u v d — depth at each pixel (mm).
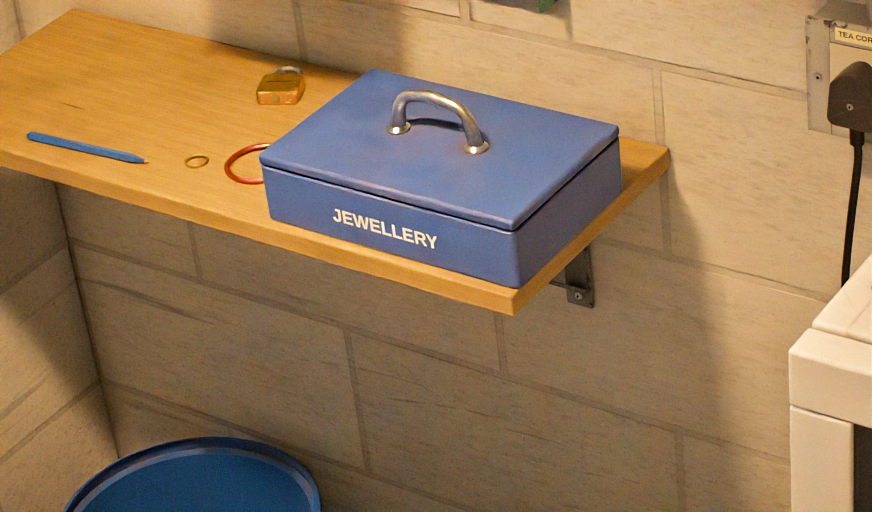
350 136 1907
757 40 1856
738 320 2028
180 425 2622
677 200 1997
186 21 2255
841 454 1376
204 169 2021
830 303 1393
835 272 1934
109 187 2027
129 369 2624
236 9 2203
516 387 2248
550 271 1839
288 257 2350
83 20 2313
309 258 2332
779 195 1926
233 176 1994
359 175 1850
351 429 2438
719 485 2151
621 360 2142
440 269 1840
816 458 1390
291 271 2359
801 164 1895
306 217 1904
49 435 2612
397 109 1891
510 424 2282
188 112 2117
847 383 1344
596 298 2119
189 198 1980
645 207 2024
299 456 2518
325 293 2345
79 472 2674
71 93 2176
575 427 2228
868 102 1732
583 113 2009
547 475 2289
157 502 2538
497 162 1845
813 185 1899
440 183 1826
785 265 1963
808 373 1358
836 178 1881
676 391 2120
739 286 2006
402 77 1988
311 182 1877
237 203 1964
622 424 2186
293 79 2118
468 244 1806
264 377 2480
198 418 2594
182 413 2607
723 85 1901
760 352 2032
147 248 2484
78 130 2110
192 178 2010
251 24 2201
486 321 2224
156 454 2523
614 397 2173
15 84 2206
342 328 2359
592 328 2142
